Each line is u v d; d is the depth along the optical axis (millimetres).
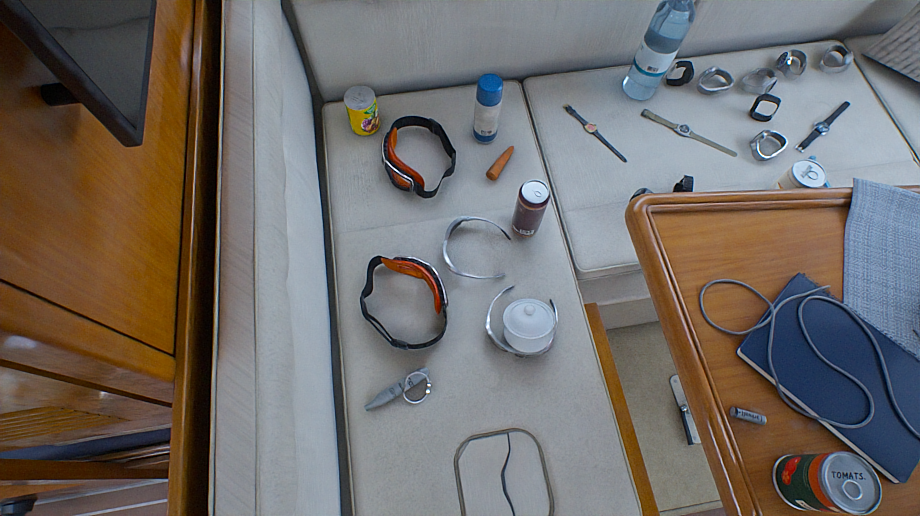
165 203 716
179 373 663
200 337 723
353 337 1091
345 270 1155
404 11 1167
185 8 899
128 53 517
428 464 988
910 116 1353
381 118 1332
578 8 1238
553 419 1023
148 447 1287
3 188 431
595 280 1286
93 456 1277
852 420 769
